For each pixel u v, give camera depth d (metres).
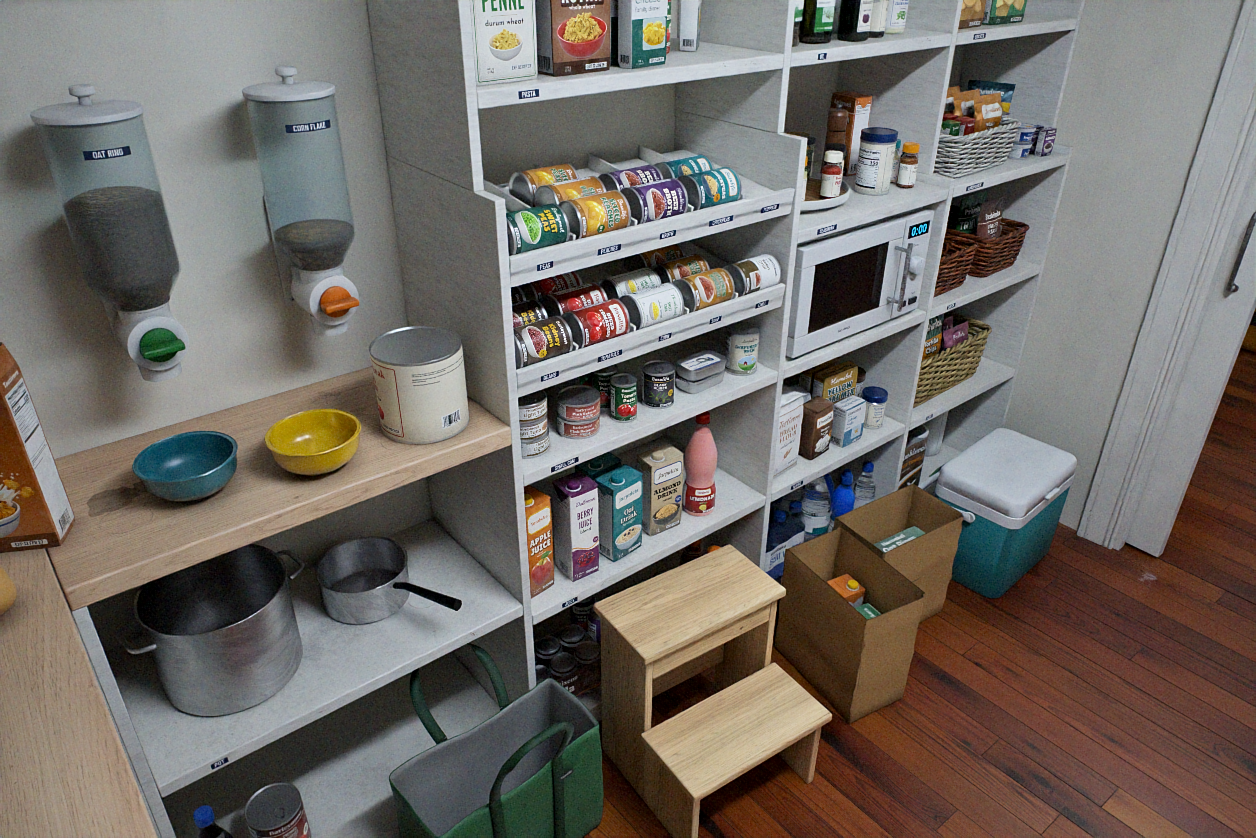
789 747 2.022
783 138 1.791
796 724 1.872
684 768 1.774
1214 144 2.195
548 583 1.871
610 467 1.940
